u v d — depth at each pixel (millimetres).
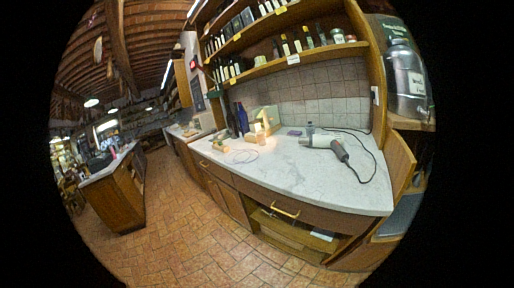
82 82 808
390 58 125
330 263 243
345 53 379
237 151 712
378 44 221
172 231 905
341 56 442
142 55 1964
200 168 1091
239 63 861
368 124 457
